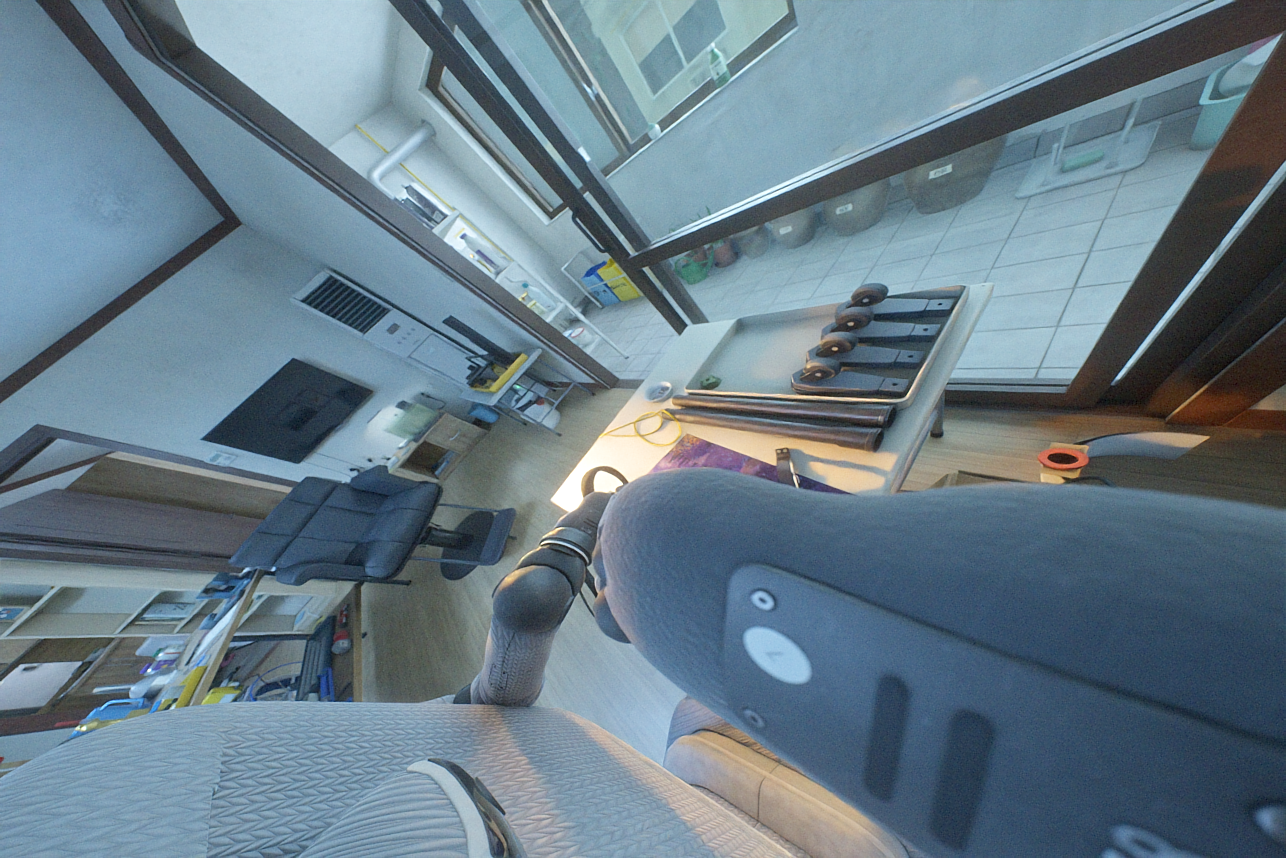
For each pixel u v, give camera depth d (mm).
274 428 2393
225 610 1432
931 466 882
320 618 2657
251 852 155
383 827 139
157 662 1392
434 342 2639
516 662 293
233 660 3302
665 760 440
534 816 207
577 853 186
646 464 705
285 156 1114
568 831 198
